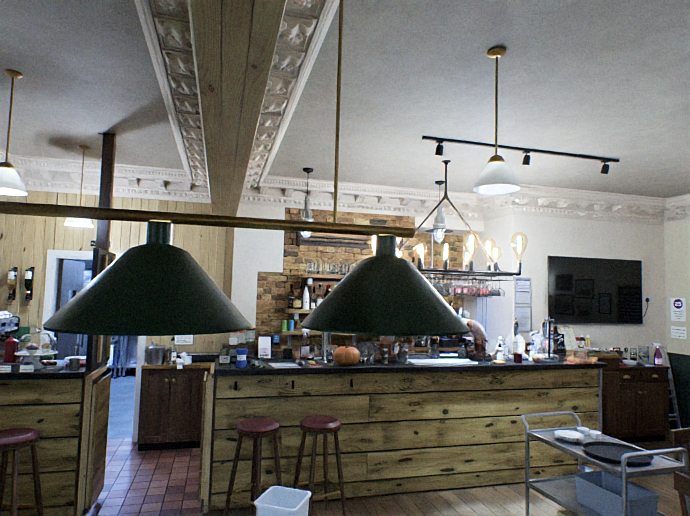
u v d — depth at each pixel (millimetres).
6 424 3337
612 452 2732
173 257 814
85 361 3719
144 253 800
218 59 1622
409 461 4100
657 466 2533
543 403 4486
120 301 723
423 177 5329
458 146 4183
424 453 4141
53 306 5159
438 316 851
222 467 3696
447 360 4391
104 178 4037
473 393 4302
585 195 5789
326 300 924
